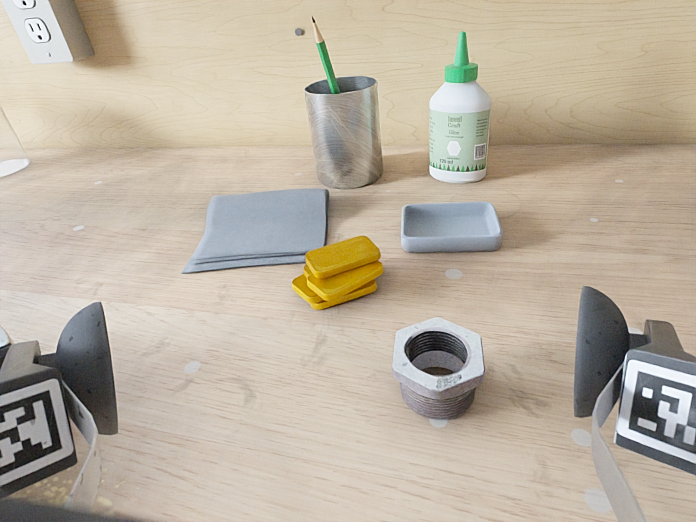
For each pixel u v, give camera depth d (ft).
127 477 0.719
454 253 1.154
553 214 1.265
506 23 1.520
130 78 2.014
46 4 1.771
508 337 0.889
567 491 0.631
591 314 0.395
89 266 1.288
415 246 1.152
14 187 1.906
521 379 0.800
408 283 1.068
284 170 1.752
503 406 0.757
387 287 1.063
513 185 1.442
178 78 1.953
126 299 1.132
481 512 0.619
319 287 0.964
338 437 0.740
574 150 1.626
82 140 2.294
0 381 0.304
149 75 1.981
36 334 1.051
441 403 0.716
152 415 0.818
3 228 1.568
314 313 1.011
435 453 0.699
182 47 1.866
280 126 1.961
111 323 1.057
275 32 1.734
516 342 0.875
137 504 0.680
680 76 1.481
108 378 0.376
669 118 1.559
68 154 2.225
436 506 0.632
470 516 0.616
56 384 0.327
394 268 1.125
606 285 0.989
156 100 2.045
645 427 0.324
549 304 0.956
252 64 1.831
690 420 0.304
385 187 1.528
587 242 1.134
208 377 0.882
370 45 1.672
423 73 1.682
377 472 0.683
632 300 0.941
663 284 0.972
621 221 1.199
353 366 0.867
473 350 0.736
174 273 1.211
